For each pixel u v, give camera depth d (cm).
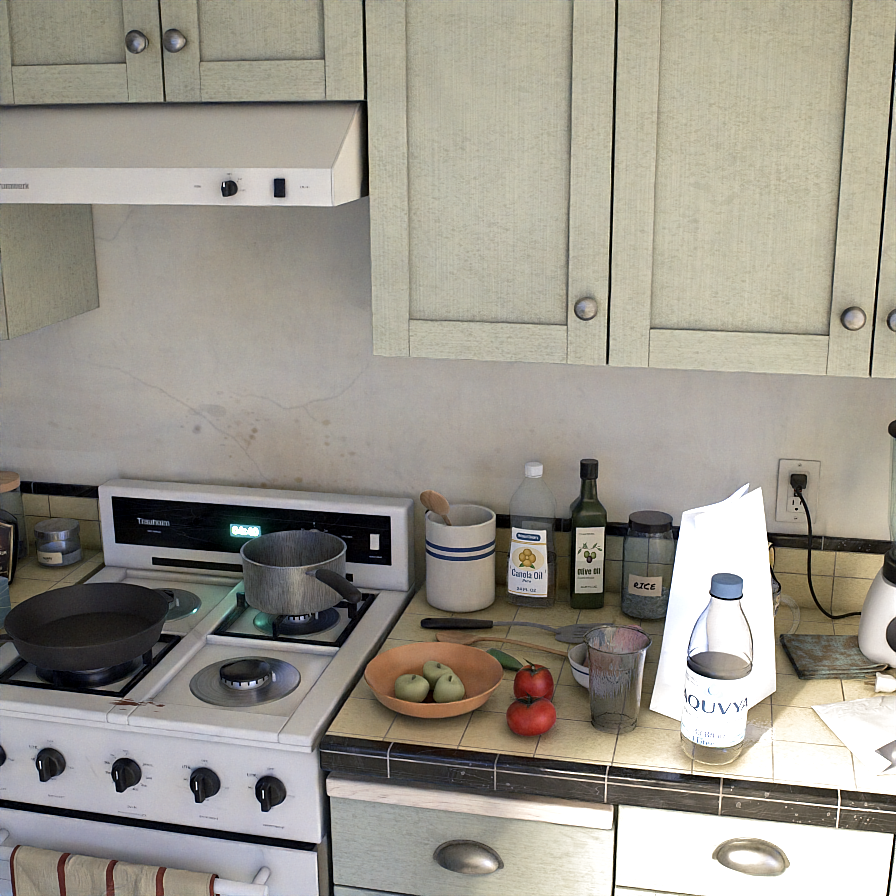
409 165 185.9
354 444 236.1
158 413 243.6
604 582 222.8
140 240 234.7
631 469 225.4
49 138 190.6
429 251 188.8
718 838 172.7
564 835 178.0
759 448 219.1
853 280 175.4
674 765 172.5
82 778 194.1
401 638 212.8
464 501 234.3
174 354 239.4
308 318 231.3
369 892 188.3
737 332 181.0
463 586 220.8
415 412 231.7
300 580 212.5
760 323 180.7
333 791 182.1
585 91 176.6
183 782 189.9
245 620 223.1
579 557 220.5
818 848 169.7
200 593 235.0
